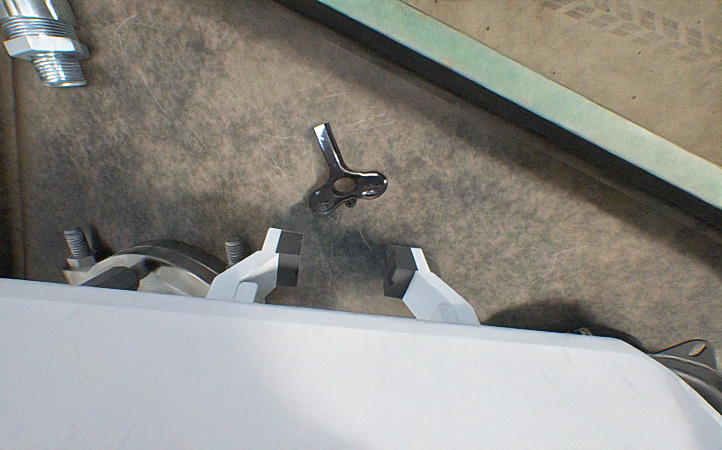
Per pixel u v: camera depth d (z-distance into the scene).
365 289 0.221
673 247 0.172
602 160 0.136
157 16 0.173
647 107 0.793
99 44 0.186
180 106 0.192
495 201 0.180
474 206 0.183
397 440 0.058
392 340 0.076
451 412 0.064
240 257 0.210
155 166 0.213
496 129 0.165
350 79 0.168
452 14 0.790
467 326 0.087
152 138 0.204
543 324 0.206
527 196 0.176
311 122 0.181
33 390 0.052
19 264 0.277
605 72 0.780
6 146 0.225
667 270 0.178
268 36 0.167
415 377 0.069
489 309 0.209
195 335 0.066
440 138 0.172
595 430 0.068
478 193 0.180
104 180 0.225
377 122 0.175
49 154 0.225
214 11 0.167
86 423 0.050
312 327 0.074
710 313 0.183
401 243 0.202
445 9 0.788
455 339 0.081
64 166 0.227
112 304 0.068
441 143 0.173
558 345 0.087
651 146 0.107
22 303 0.064
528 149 0.166
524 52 0.794
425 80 0.160
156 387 0.056
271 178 0.200
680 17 0.714
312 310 0.080
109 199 0.231
